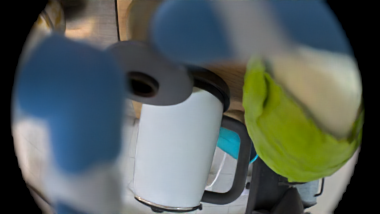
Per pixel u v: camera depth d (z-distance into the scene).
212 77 0.214
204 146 0.199
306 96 0.056
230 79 0.229
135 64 0.094
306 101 0.056
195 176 0.183
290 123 0.064
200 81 0.217
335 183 0.223
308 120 0.051
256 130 0.100
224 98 0.258
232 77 0.223
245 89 0.117
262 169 0.378
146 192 0.169
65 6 0.094
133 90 0.127
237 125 0.244
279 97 0.071
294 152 0.065
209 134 0.208
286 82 0.068
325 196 0.244
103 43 0.181
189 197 0.173
